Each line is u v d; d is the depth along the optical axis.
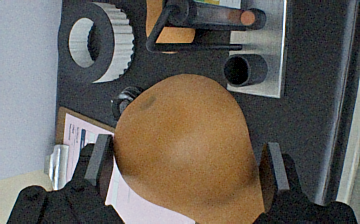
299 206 0.182
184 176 0.198
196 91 0.207
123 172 0.215
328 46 0.518
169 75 0.659
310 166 0.550
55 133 0.833
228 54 0.598
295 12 0.536
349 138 0.583
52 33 0.834
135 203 0.726
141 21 0.677
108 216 0.167
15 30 0.765
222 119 0.203
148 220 0.714
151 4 0.603
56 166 0.815
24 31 0.781
